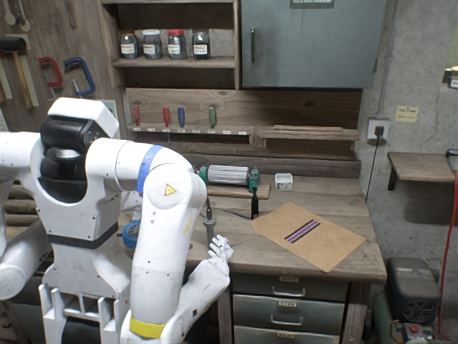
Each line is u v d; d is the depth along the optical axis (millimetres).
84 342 867
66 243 797
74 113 751
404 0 1454
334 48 1348
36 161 761
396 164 1625
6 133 795
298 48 1364
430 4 1449
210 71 1685
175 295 660
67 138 729
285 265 1281
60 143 744
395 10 1455
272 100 1684
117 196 799
